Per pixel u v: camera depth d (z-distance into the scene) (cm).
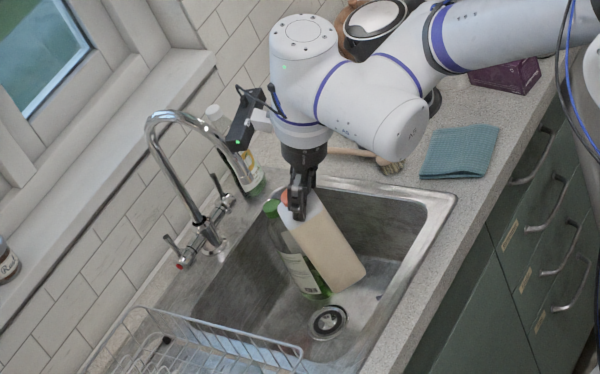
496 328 215.9
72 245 198.6
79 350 202.3
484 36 139.1
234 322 213.5
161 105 210.6
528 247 223.5
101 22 212.8
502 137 205.9
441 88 223.7
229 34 225.4
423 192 202.5
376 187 208.6
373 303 213.1
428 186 203.7
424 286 185.9
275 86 156.5
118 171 201.6
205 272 209.4
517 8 132.7
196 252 208.1
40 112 203.8
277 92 156.8
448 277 188.1
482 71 215.1
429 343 193.9
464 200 197.4
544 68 216.0
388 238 215.0
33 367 193.8
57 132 207.3
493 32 137.4
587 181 246.3
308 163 166.9
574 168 238.1
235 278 212.7
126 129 209.1
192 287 207.7
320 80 151.4
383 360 177.6
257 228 216.6
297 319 217.7
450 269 188.3
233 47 226.9
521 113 208.8
